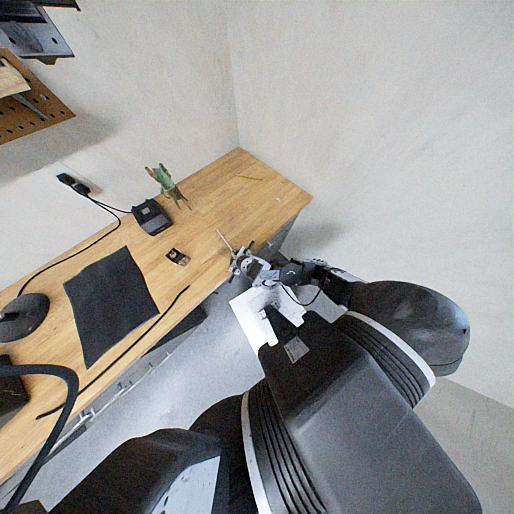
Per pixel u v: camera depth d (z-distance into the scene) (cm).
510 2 16.7
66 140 34.8
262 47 38.0
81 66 29.7
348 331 15.3
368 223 51.0
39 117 29.4
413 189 35.3
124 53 32.2
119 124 39.3
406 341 12.6
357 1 23.7
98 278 46.2
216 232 52.9
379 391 9.4
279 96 43.5
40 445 32.5
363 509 7.4
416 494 7.6
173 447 8.1
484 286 37.9
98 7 26.8
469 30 19.2
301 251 109.0
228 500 9.0
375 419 8.8
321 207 62.6
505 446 54.9
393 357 12.2
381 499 7.6
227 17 39.1
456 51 20.8
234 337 116.0
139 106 39.6
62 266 48.0
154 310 42.3
